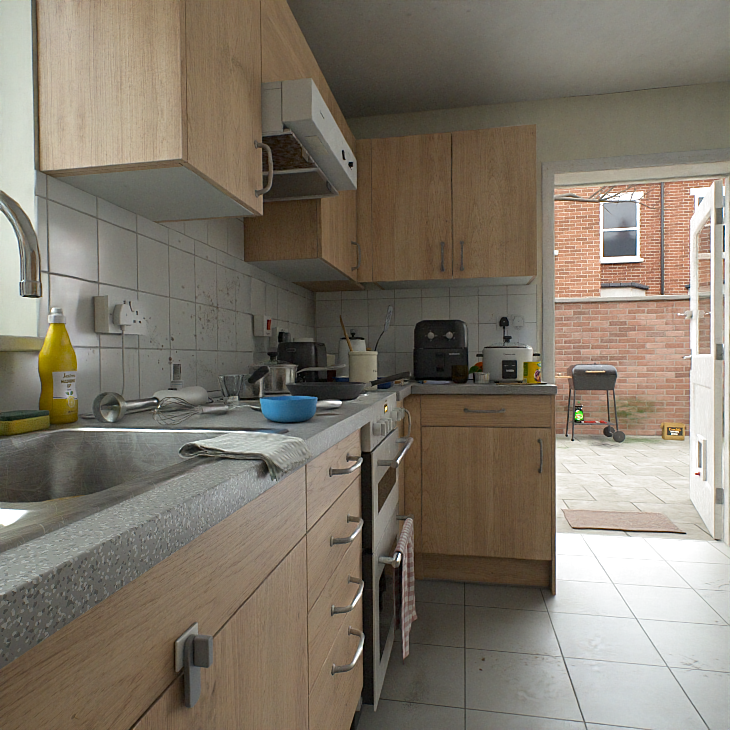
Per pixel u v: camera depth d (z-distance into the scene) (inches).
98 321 48.28
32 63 42.08
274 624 30.08
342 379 83.39
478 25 85.69
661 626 79.18
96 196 49.12
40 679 13.52
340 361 95.42
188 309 65.26
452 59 95.37
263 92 56.16
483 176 100.69
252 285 85.09
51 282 43.58
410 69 98.54
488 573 94.34
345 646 47.77
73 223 46.09
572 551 110.06
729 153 103.44
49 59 42.18
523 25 85.80
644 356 269.25
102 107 41.35
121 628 16.71
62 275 44.89
